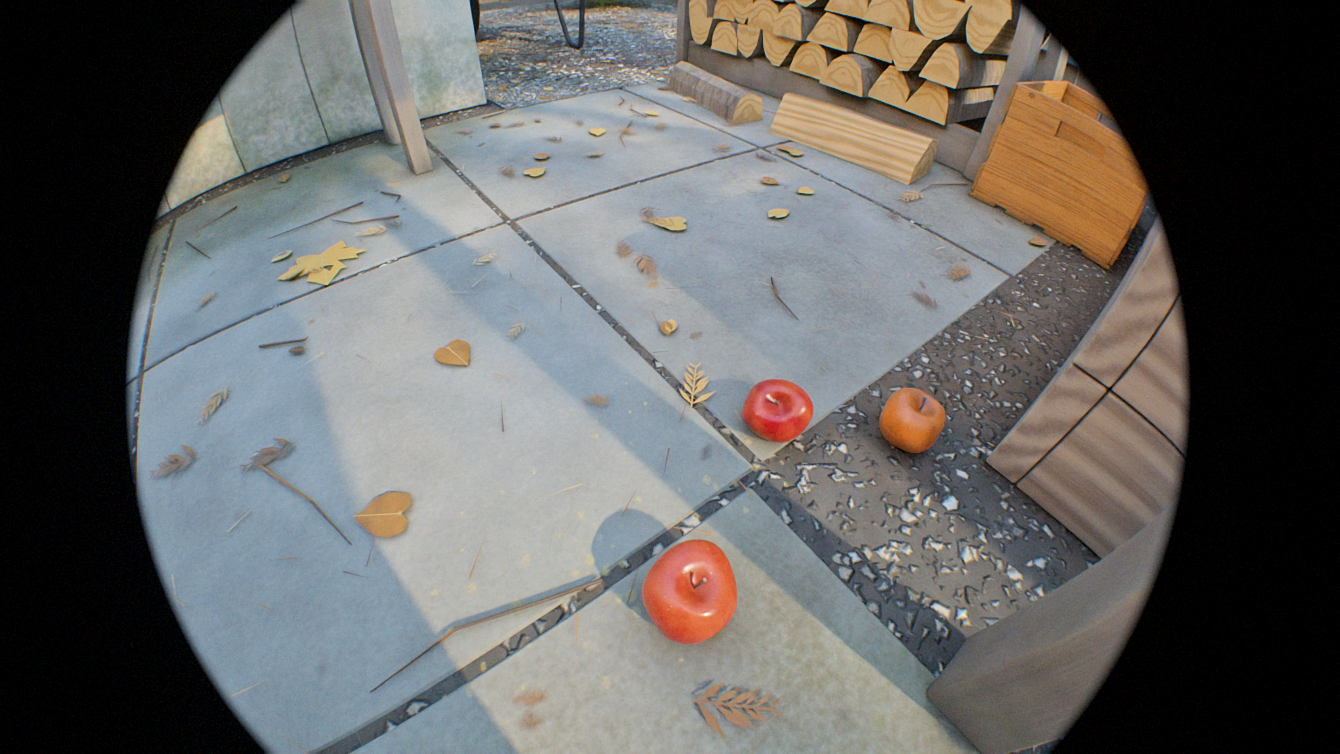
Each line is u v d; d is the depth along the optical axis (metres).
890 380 0.548
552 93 1.291
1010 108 0.770
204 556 0.371
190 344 0.568
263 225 0.783
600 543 0.404
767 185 0.893
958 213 0.857
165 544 0.371
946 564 0.396
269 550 0.383
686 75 1.268
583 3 1.563
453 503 0.425
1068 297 0.688
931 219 0.831
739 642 0.352
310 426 0.478
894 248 0.751
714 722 0.310
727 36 1.311
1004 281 0.705
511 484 0.440
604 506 0.428
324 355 0.552
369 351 0.558
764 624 0.361
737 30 1.288
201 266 0.697
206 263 0.703
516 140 1.034
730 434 0.489
